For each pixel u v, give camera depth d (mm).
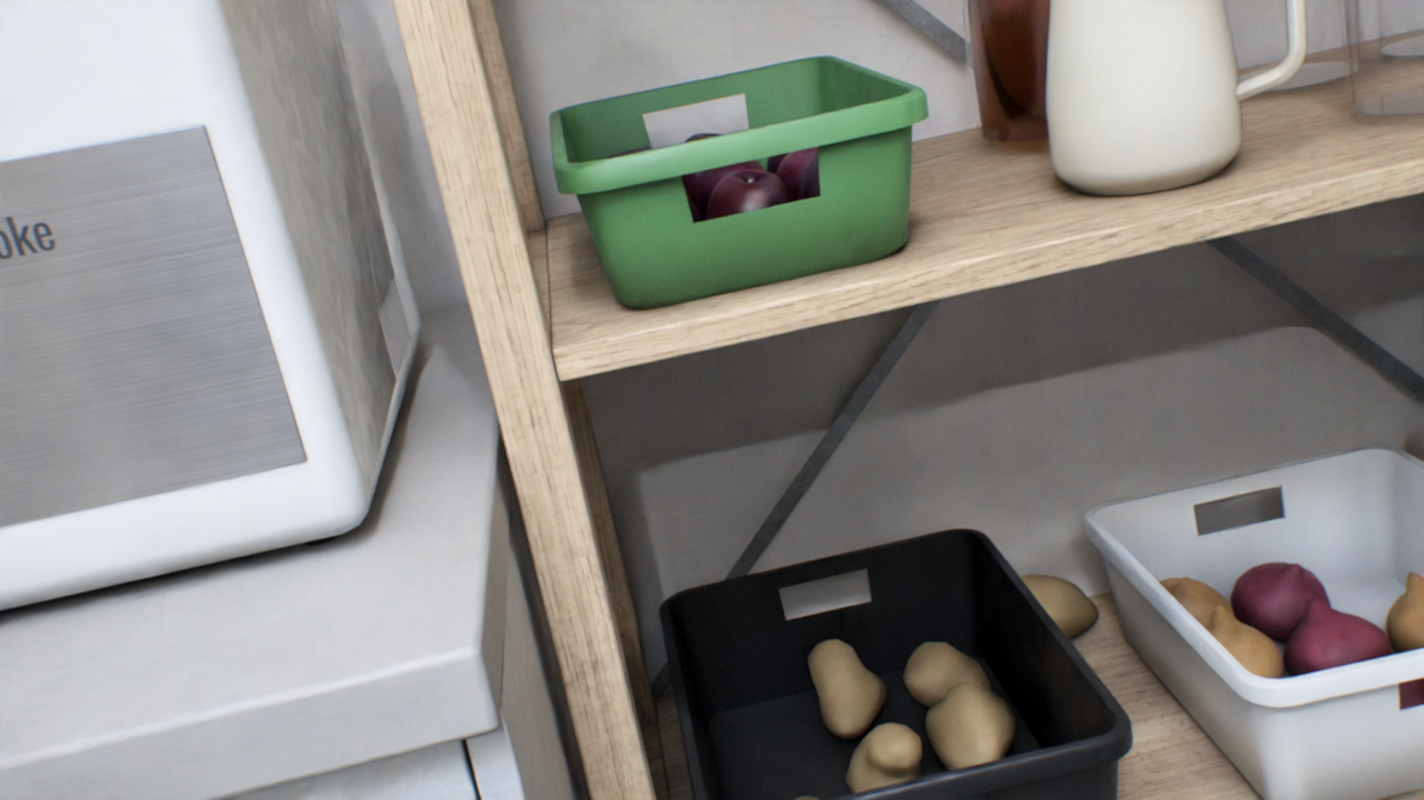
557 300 832
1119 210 784
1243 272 1199
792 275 774
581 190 730
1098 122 791
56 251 607
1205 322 1208
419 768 589
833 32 1098
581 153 988
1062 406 1213
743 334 742
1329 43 1152
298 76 735
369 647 572
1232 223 759
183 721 547
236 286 621
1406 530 1153
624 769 804
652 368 1156
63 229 605
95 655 615
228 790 557
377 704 555
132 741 546
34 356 619
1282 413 1242
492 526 681
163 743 548
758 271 767
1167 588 1112
